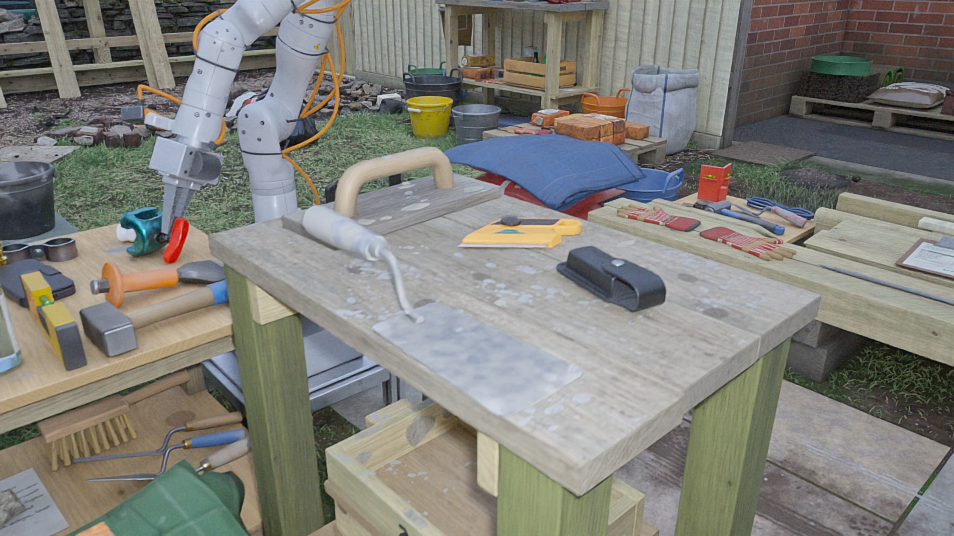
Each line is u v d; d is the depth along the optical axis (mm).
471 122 3982
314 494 984
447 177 959
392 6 5859
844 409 1727
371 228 831
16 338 909
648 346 603
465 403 539
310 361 1566
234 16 1225
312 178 3550
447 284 718
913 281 1751
